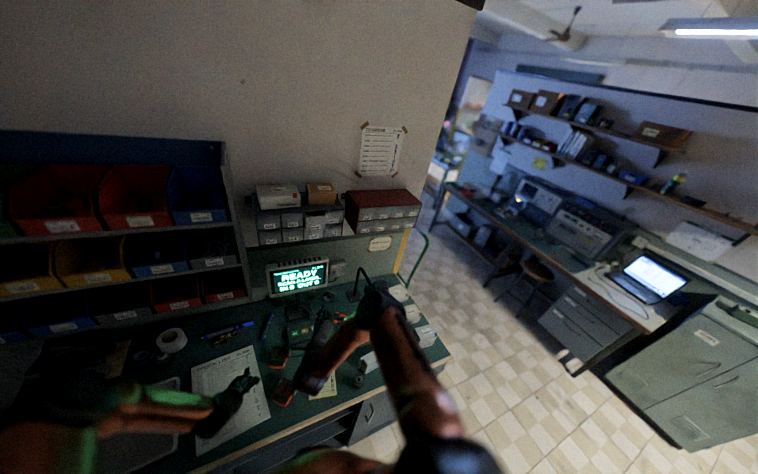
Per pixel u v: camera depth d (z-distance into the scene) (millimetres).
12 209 509
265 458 1115
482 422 1738
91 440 307
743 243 1708
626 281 2069
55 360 761
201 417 510
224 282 924
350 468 405
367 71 808
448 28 836
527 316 2674
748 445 1974
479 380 1984
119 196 656
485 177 3490
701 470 1758
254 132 774
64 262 627
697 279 1910
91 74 565
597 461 1679
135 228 618
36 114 565
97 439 316
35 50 514
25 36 499
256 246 1026
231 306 1164
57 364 772
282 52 687
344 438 1406
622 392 2088
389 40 782
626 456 1738
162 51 590
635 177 2006
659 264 2000
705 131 1786
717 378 1595
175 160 724
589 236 2241
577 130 2428
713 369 1581
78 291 749
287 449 1154
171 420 459
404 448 313
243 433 795
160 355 880
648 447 1815
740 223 1619
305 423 850
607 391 2124
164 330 1007
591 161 2252
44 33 506
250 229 968
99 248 748
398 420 358
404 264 2992
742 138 1658
